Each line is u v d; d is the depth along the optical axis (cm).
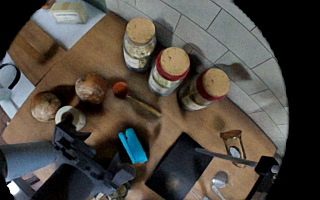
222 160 42.6
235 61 30.7
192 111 43.8
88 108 42.1
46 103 35.8
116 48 44.7
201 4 24.4
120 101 42.9
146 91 43.7
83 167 15.2
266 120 38.4
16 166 22.7
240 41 25.5
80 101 42.2
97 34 45.0
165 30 38.1
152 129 42.5
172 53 29.5
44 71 44.2
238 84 36.1
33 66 44.1
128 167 16.8
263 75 27.6
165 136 42.4
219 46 30.5
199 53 37.1
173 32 36.8
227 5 20.7
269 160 16.2
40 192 12.4
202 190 41.2
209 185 41.5
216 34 28.3
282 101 27.9
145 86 43.8
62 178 14.0
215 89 29.1
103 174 15.0
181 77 30.5
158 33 41.2
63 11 41.4
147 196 40.2
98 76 38.8
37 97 35.8
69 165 15.5
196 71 45.9
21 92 44.3
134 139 37.5
